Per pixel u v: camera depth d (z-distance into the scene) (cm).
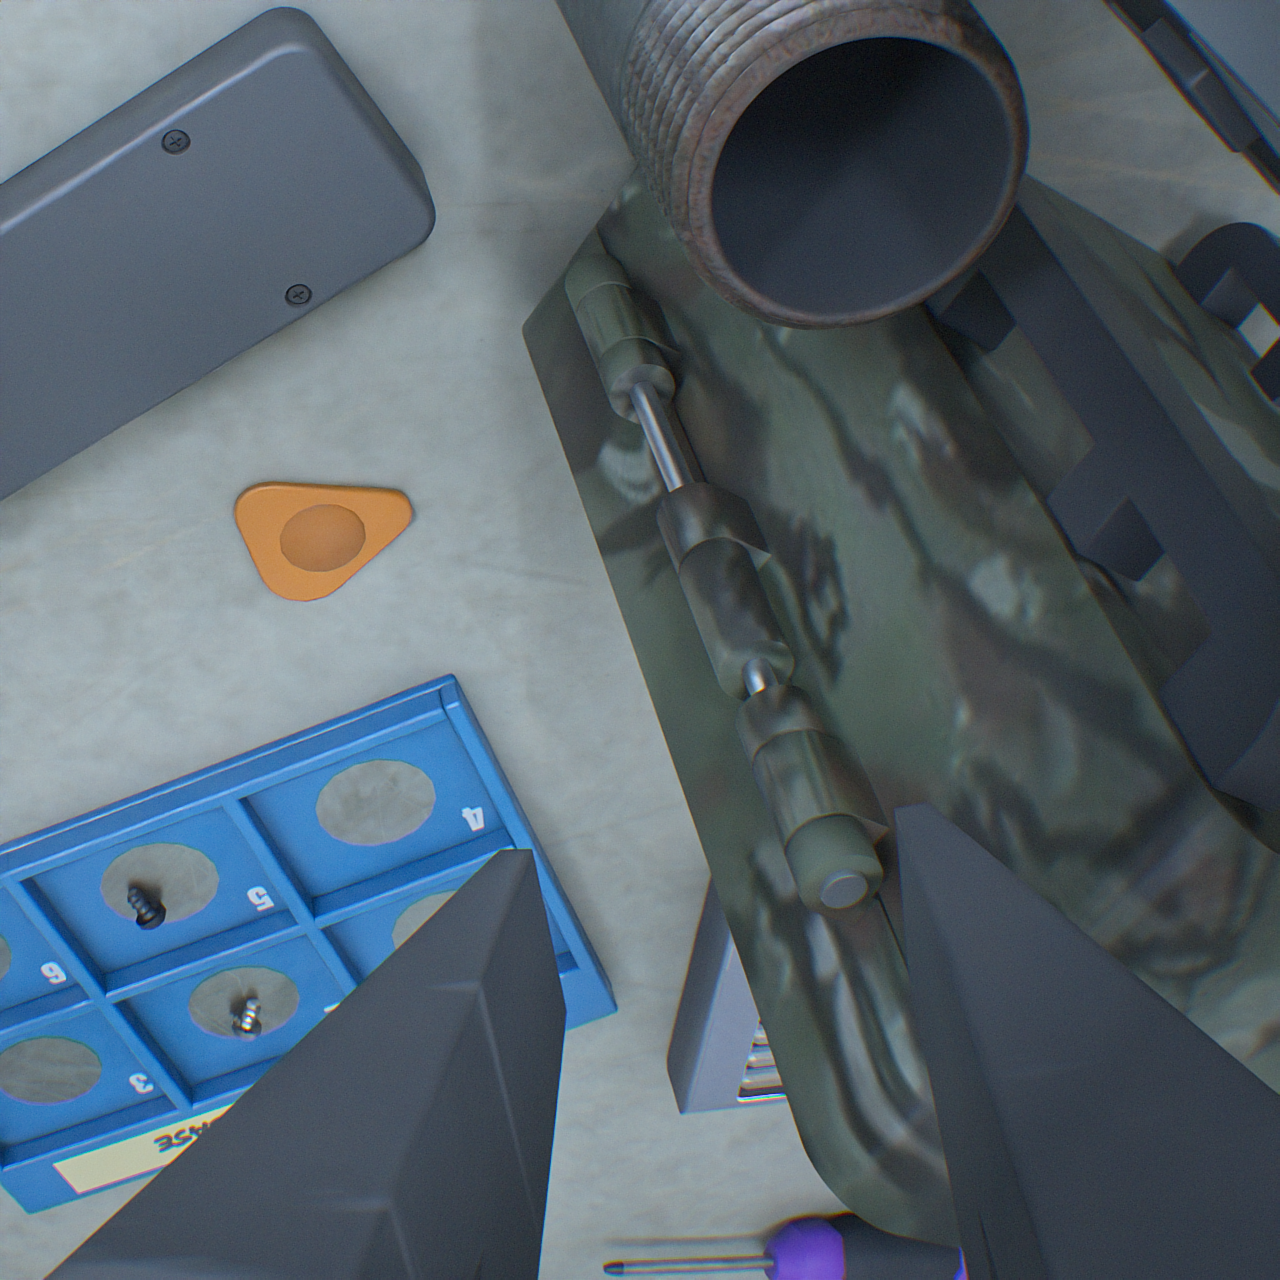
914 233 19.8
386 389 32.0
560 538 33.9
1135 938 17.7
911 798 20.3
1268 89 12.6
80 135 28.8
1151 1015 7.6
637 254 28.6
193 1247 7.5
